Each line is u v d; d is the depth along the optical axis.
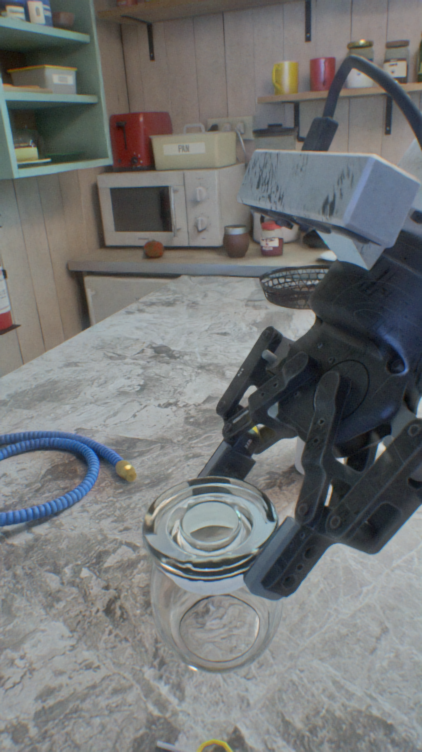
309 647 0.441
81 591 0.511
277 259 1.685
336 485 0.256
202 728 0.385
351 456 0.265
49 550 0.565
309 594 0.491
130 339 1.138
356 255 0.240
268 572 0.245
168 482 0.663
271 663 0.430
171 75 2.057
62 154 1.527
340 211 0.193
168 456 0.716
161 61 2.051
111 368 1.001
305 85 1.905
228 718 0.391
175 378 0.943
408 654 0.429
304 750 0.367
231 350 1.046
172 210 1.814
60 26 1.456
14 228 1.654
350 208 0.189
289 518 0.245
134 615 0.481
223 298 1.372
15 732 0.391
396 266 0.236
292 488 0.637
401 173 0.191
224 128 1.972
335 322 0.259
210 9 1.847
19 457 0.737
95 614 0.485
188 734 0.382
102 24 1.953
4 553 0.565
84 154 1.667
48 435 0.765
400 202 0.195
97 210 2.037
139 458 0.716
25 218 1.693
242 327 1.163
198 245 1.876
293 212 0.220
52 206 1.803
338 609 0.474
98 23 1.931
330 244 0.253
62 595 0.508
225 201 1.853
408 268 0.234
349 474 0.249
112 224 1.966
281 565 0.242
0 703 0.412
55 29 1.390
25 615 0.489
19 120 1.619
